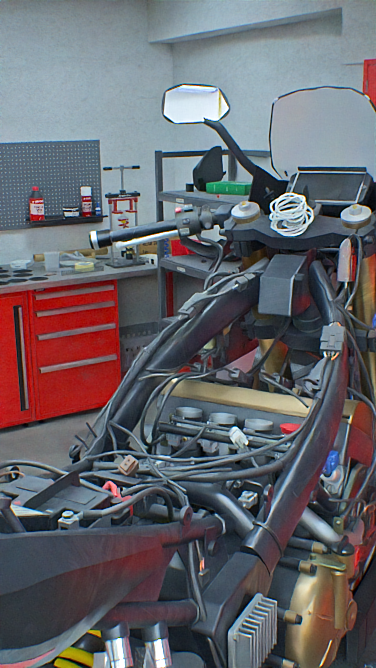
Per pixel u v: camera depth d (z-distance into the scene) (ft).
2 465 2.874
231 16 14.700
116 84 17.294
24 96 16.303
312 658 3.348
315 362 12.797
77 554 2.137
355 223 4.295
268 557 3.160
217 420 4.065
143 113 17.781
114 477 3.063
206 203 14.027
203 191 15.164
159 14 16.881
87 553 2.186
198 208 17.869
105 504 2.669
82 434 15.330
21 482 2.796
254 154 15.542
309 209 4.409
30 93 16.354
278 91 14.826
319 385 3.638
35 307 15.197
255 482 3.854
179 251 17.058
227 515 3.167
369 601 5.647
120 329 18.039
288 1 13.274
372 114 4.598
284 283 4.285
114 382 16.480
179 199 14.807
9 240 16.804
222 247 5.095
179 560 3.515
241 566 3.018
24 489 2.739
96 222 17.686
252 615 2.935
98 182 17.499
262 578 3.123
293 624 3.327
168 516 2.988
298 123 4.947
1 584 1.829
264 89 15.178
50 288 15.273
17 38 15.974
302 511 3.385
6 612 1.841
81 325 15.793
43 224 17.046
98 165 17.411
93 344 16.028
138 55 17.415
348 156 5.098
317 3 12.683
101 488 2.888
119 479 3.045
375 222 4.335
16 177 16.513
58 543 2.103
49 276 15.461
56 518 2.573
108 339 16.183
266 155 15.217
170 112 5.228
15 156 16.405
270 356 5.230
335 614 3.471
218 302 4.428
